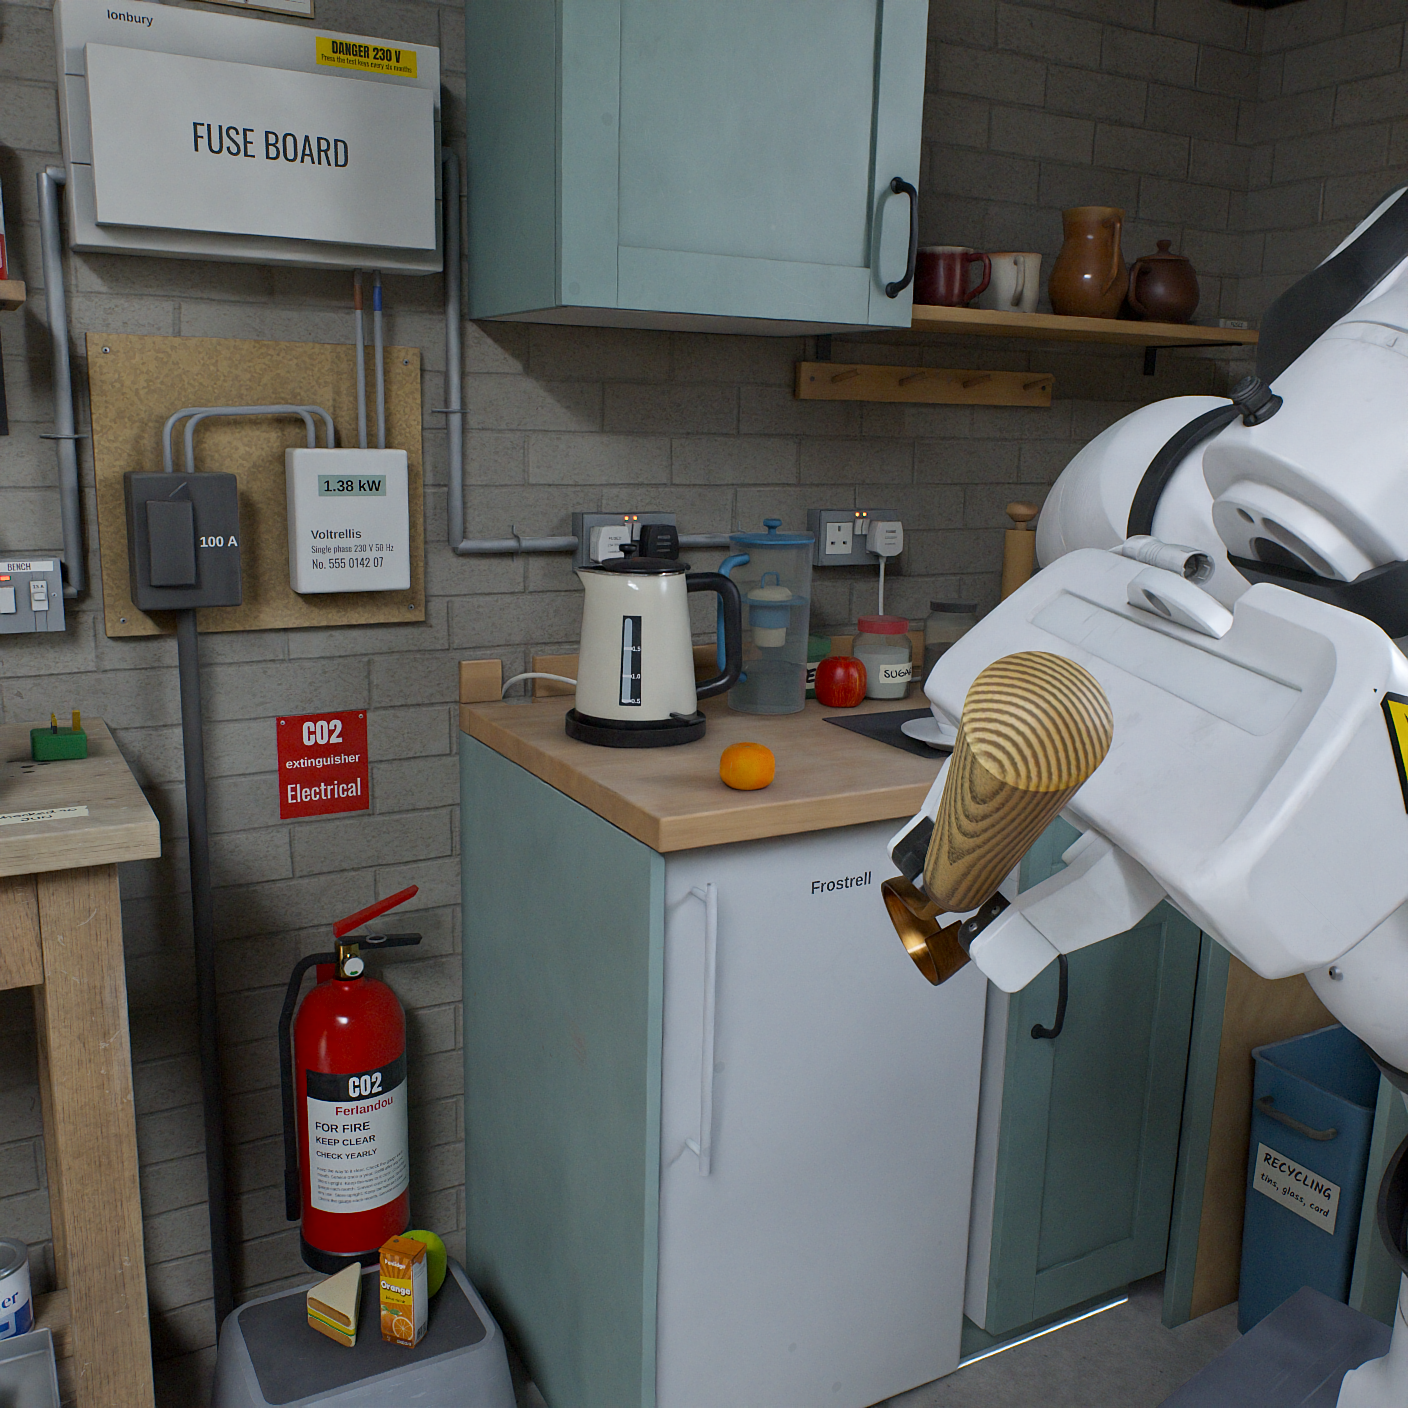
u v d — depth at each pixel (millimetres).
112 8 1478
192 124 1509
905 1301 1772
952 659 467
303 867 1856
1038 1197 1837
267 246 1601
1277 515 361
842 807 1499
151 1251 1858
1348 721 290
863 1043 1649
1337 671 300
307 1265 1974
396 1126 1826
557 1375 1785
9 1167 1745
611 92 1532
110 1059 1329
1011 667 278
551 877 1662
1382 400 346
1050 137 2224
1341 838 292
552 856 1653
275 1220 1937
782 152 1658
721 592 1734
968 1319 1914
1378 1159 1732
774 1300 1661
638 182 1577
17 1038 1719
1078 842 351
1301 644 319
